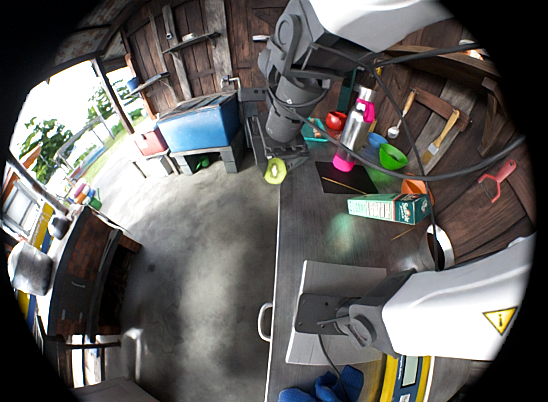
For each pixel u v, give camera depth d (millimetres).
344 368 132
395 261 239
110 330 465
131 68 674
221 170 1676
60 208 368
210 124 1074
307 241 285
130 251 1058
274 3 380
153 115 1372
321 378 124
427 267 202
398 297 71
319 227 302
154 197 1485
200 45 759
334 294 208
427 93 192
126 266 950
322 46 52
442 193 245
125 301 754
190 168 1592
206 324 765
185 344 651
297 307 197
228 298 888
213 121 1050
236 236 1173
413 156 366
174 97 1209
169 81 1007
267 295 902
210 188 1506
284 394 109
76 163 2467
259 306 858
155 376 412
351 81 2151
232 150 1364
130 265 964
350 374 119
